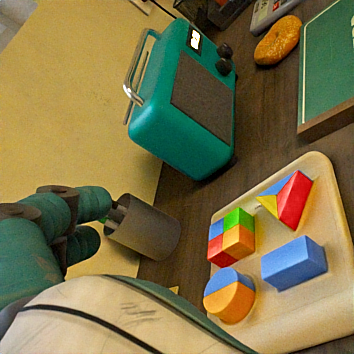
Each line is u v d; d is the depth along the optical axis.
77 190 0.129
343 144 0.395
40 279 0.067
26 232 0.086
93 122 0.704
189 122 0.490
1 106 0.596
